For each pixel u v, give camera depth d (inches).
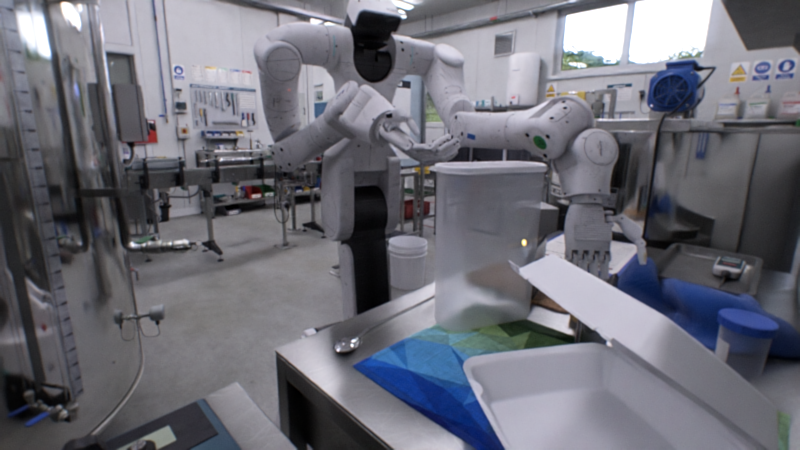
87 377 49.58
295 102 39.20
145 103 193.21
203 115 212.61
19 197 40.95
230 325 95.16
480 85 252.62
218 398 19.32
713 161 40.56
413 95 124.02
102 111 48.69
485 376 18.14
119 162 50.62
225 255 147.22
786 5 11.24
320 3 244.55
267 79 35.77
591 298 13.01
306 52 35.67
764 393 18.92
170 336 89.88
